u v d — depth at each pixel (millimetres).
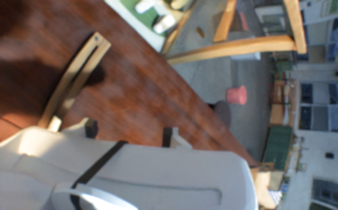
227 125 1332
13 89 194
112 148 112
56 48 250
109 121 342
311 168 3691
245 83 3472
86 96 305
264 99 4612
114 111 350
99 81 323
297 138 4307
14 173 61
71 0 250
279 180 3882
